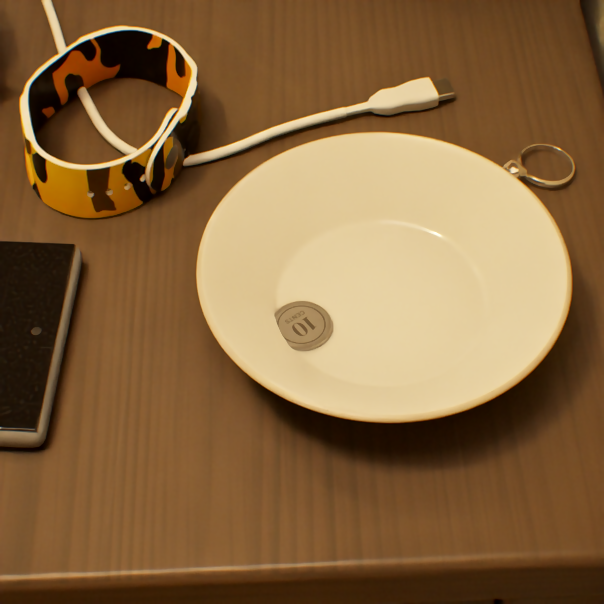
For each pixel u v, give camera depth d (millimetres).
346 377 420
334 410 392
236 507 403
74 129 496
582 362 432
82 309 447
